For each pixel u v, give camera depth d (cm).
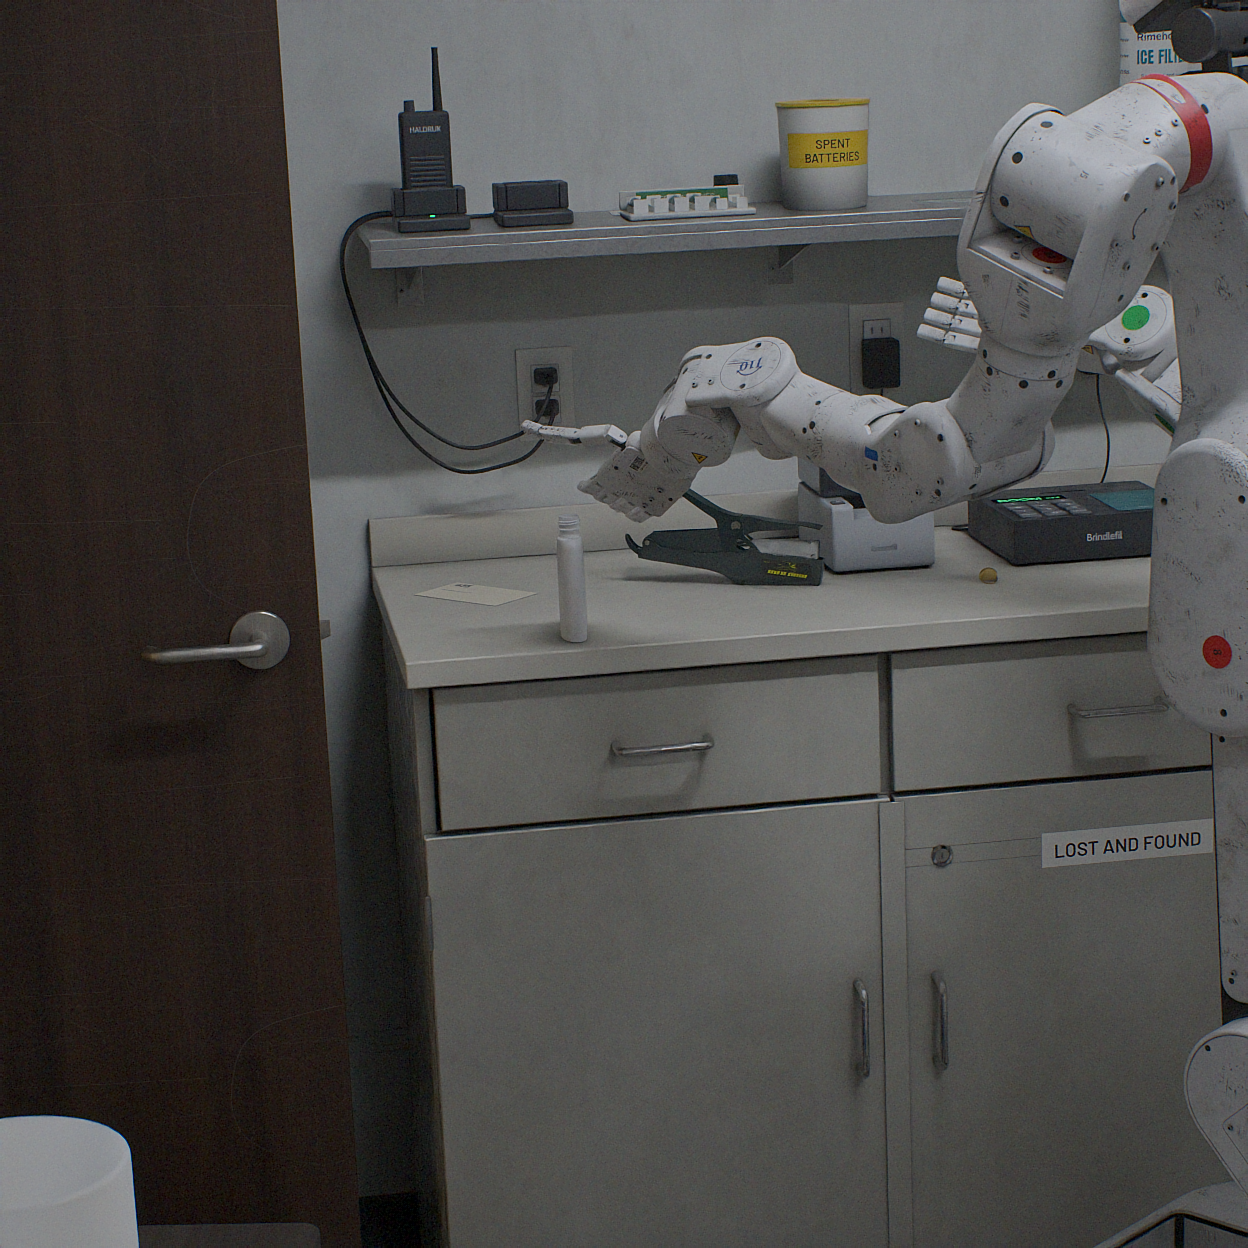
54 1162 135.1
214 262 291.2
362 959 357.8
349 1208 316.3
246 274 291.9
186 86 286.9
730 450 274.5
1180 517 246.7
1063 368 238.4
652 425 279.6
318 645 301.7
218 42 286.4
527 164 339.2
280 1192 314.6
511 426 345.8
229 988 308.5
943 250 349.6
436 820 303.5
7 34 283.2
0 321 289.2
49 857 302.2
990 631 305.3
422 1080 335.3
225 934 307.1
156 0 284.6
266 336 293.7
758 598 319.1
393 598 327.3
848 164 327.3
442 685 297.0
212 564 298.0
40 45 283.9
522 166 339.1
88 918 304.4
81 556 295.7
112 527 295.5
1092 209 227.8
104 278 289.8
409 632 309.6
